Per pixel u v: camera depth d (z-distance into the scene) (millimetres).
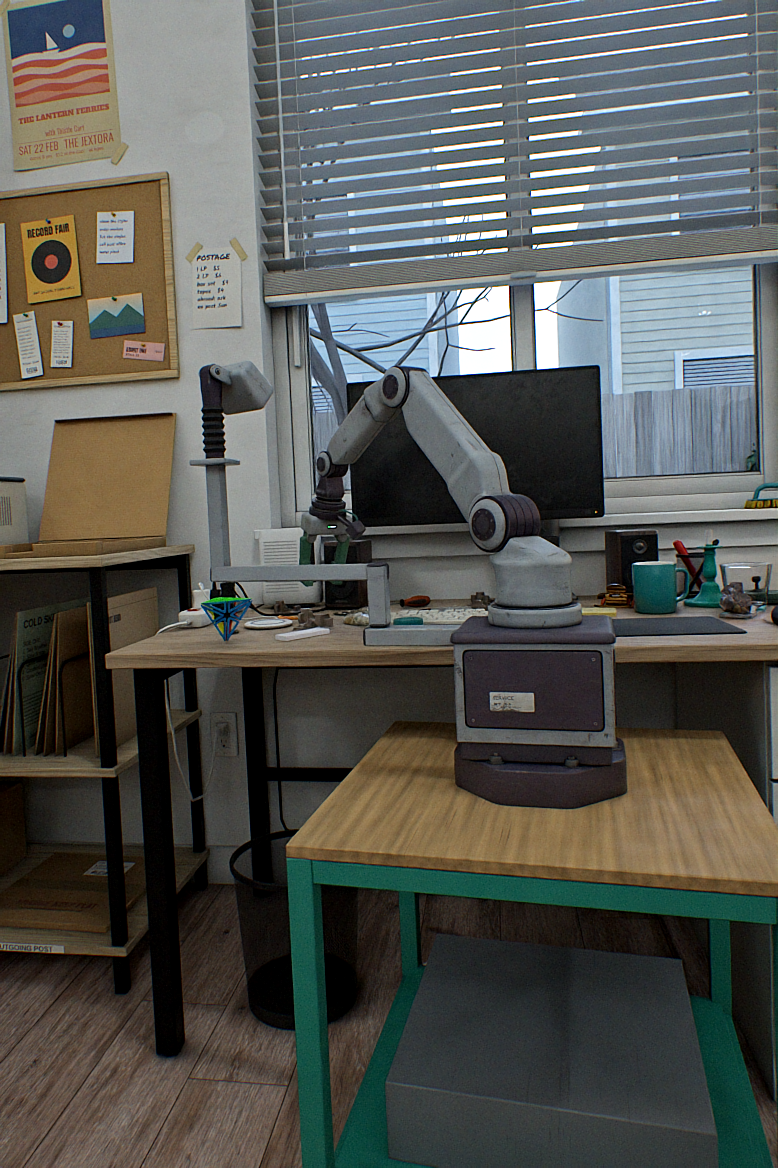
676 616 1502
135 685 1397
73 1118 1294
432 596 1982
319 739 2049
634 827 916
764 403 1965
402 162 1981
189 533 2075
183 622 1612
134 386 2078
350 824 961
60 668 1696
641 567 1547
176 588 2089
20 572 2118
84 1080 1381
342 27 1992
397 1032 1240
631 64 1896
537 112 1932
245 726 1989
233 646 1381
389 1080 995
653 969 1206
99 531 1984
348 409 1764
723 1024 1226
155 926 1416
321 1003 924
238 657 1322
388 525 1765
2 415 2143
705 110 1871
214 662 1329
